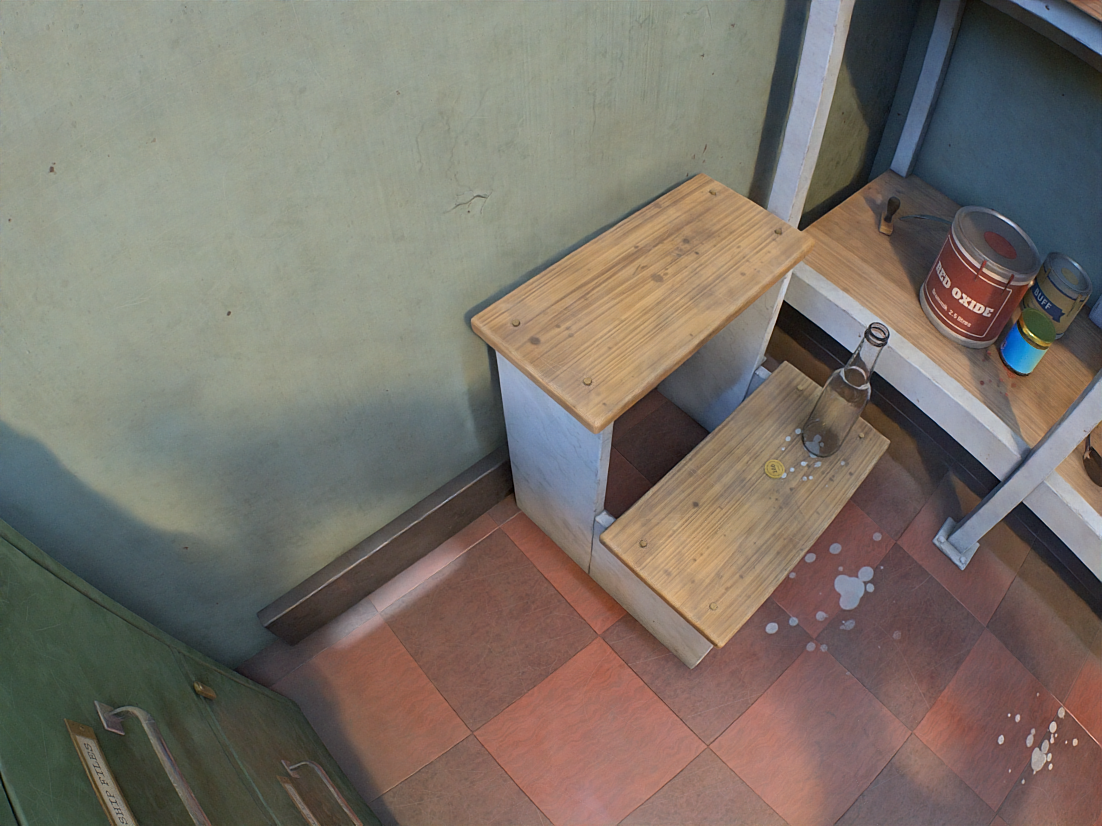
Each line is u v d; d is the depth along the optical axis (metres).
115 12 0.285
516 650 0.890
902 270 1.014
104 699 0.328
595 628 0.906
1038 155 0.924
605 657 0.880
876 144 1.219
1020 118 0.915
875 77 1.016
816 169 1.089
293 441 0.658
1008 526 0.953
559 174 0.669
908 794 0.712
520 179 0.636
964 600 0.884
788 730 0.797
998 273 0.785
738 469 0.799
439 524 0.940
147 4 0.297
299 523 0.754
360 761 0.788
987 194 1.074
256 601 0.793
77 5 0.263
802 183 0.851
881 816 0.699
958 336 0.906
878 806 0.709
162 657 0.482
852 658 0.852
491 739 0.812
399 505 0.883
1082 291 0.827
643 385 0.614
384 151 0.508
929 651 0.842
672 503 0.775
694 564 0.728
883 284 0.993
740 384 0.955
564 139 0.638
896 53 1.012
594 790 0.765
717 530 0.752
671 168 0.794
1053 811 0.636
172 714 0.418
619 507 1.021
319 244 0.526
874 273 1.008
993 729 0.747
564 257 0.719
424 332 0.692
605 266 0.707
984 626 0.853
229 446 0.597
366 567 0.879
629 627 0.905
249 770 0.481
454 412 0.828
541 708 0.838
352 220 0.533
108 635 0.402
